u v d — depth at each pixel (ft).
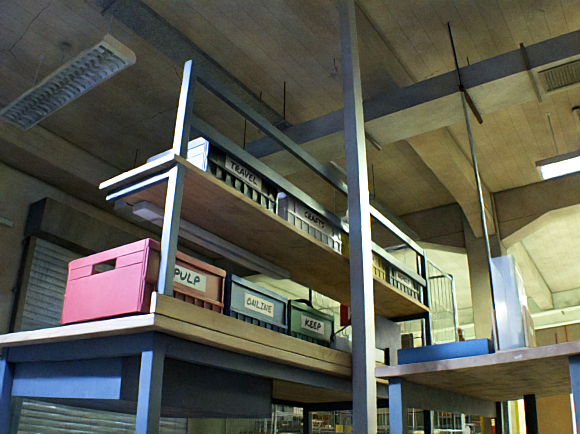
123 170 18.564
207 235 6.007
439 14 11.506
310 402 9.782
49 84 11.218
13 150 15.287
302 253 6.631
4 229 17.576
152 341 4.017
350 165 7.363
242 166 5.646
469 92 11.106
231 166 5.475
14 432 13.618
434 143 14.608
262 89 14.317
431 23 11.788
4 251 17.392
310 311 6.150
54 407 17.373
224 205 5.417
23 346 5.155
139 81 14.012
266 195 5.880
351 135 7.543
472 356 4.411
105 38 9.977
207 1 11.389
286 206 6.232
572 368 3.956
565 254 25.500
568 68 10.106
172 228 4.385
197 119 5.013
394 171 18.257
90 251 19.411
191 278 4.658
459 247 19.611
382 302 8.674
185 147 4.753
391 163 17.766
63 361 4.836
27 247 17.963
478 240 19.085
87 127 16.054
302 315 6.031
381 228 21.885
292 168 14.397
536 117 14.945
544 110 14.599
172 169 4.638
